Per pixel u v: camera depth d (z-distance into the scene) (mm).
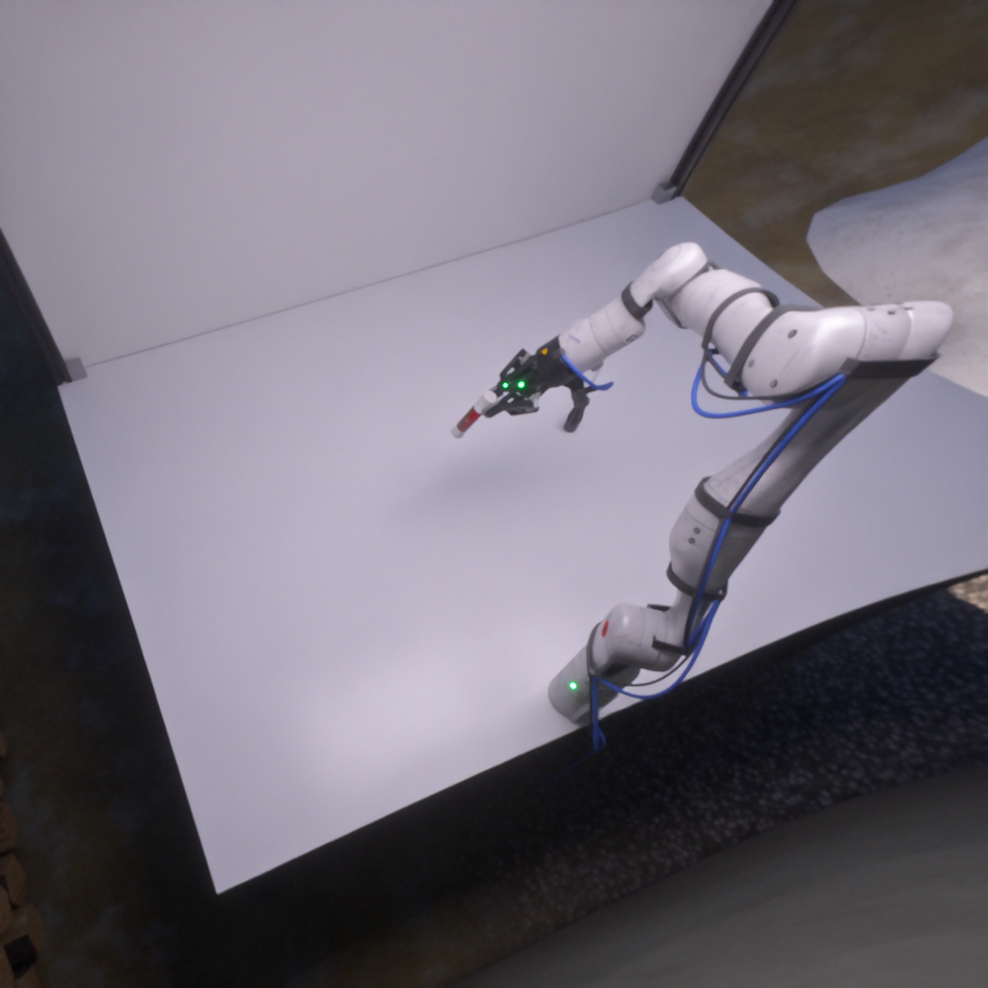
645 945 1197
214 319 1666
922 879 1099
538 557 1361
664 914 1364
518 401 1077
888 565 1349
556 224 1871
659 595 1318
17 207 1277
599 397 1576
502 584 1331
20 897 1714
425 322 1705
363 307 1734
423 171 1559
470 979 1602
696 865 1784
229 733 1184
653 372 1614
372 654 1257
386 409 1562
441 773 1149
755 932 1045
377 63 1332
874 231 2996
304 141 1388
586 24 1476
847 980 806
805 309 682
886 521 1398
